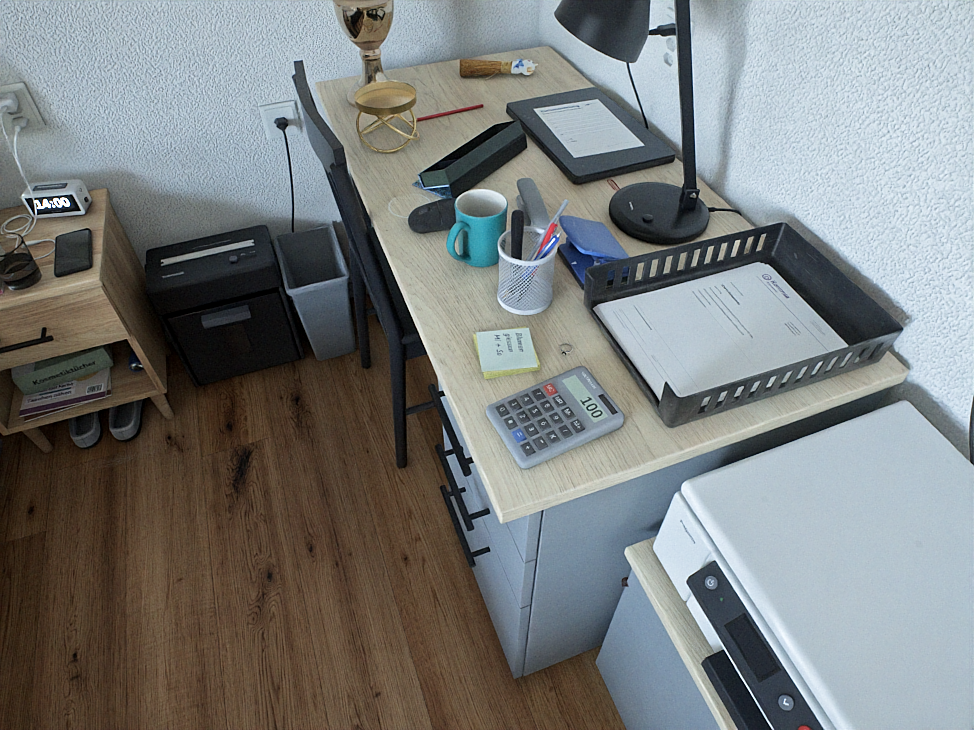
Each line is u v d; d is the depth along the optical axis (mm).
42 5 1242
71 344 1394
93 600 1376
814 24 853
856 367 833
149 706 1230
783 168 983
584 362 852
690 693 833
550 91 1413
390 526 1502
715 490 723
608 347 871
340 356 1878
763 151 1014
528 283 872
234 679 1267
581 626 1142
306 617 1355
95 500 1548
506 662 1292
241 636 1326
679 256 933
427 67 1505
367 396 1774
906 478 732
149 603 1373
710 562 701
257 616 1355
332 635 1329
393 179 1164
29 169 1449
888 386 848
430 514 1524
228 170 1629
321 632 1333
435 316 914
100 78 1374
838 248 923
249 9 1388
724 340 868
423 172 1117
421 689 1257
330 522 1509
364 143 1226
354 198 1030
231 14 1382
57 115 1393
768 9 921
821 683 582
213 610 1364
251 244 1640
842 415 886
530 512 721
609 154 1184
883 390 877
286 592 1392
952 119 710
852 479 732
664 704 936
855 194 868
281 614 1359
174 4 1329
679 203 1070
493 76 1468
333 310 1733
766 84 968
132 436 1663
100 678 1264
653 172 1179
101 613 1356
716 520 698
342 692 1252
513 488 721
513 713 1226
